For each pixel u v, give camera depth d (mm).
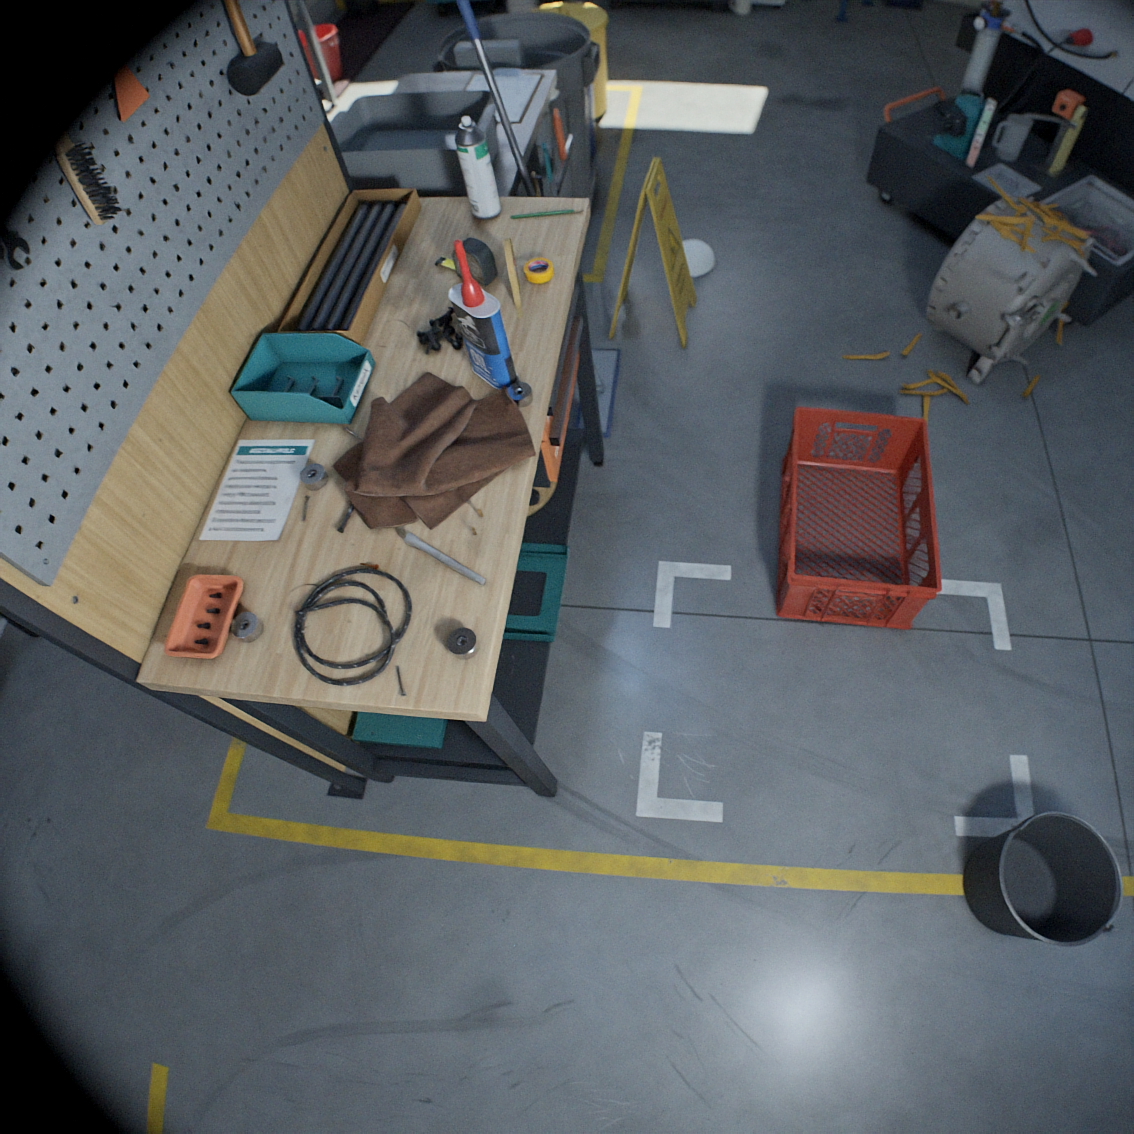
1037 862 1665
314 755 1481
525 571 1852
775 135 3169
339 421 1143
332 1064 1448
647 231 2790
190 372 1003
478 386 1190
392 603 995
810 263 2706
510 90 1833
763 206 2883
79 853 1637
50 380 722
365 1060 1456
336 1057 1456
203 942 1557
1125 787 1758
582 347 1758
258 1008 1495
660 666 1910
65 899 1579
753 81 3438
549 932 1599
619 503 2160
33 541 724
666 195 2148
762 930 1606
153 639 963
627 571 2048
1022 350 2382
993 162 2544
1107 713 1855
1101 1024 1492
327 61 3346
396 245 1336
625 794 1750
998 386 2413
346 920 1598
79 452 785
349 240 1344
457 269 1304
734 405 2350
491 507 1073
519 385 1164
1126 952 1567
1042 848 1646
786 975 1560
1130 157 2458
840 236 2794
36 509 724
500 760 1617
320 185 1297
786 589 1865
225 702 1158
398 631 975
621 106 3290
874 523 2128
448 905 1622
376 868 1657
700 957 1577
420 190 1536
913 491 2192
